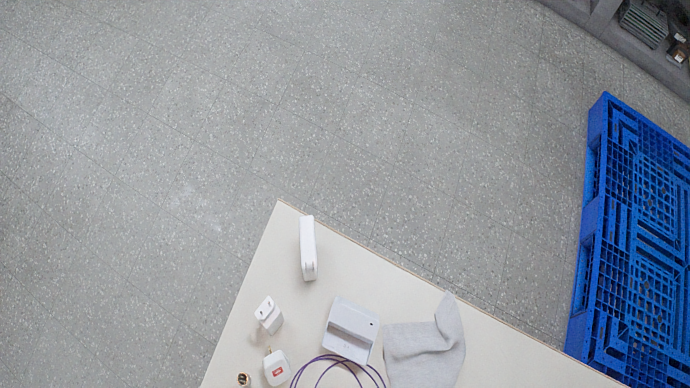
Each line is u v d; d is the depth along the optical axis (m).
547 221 1.705
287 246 0.780
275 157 1.797
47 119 1.867
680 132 1.894
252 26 2.048
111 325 1.535
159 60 1.979
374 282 0.758
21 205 1.704
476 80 1.954
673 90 1.985
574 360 0.703
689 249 1.496
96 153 1.800
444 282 1.616
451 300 0.740
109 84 1.934
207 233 1.677
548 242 1.672
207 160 1.790
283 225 0.794
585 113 1.909
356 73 1.951
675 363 1.424
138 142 1.819
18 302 1.546
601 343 1.371
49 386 1.434
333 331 0.709
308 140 1.826
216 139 1.825
